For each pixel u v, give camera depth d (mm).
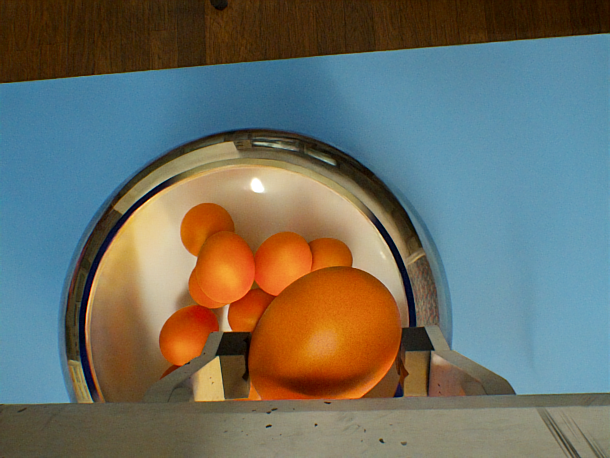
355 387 129
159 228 371
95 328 349
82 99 423
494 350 389
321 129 416
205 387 137
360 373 127
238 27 1285
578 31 1267
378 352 128
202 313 346
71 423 102
